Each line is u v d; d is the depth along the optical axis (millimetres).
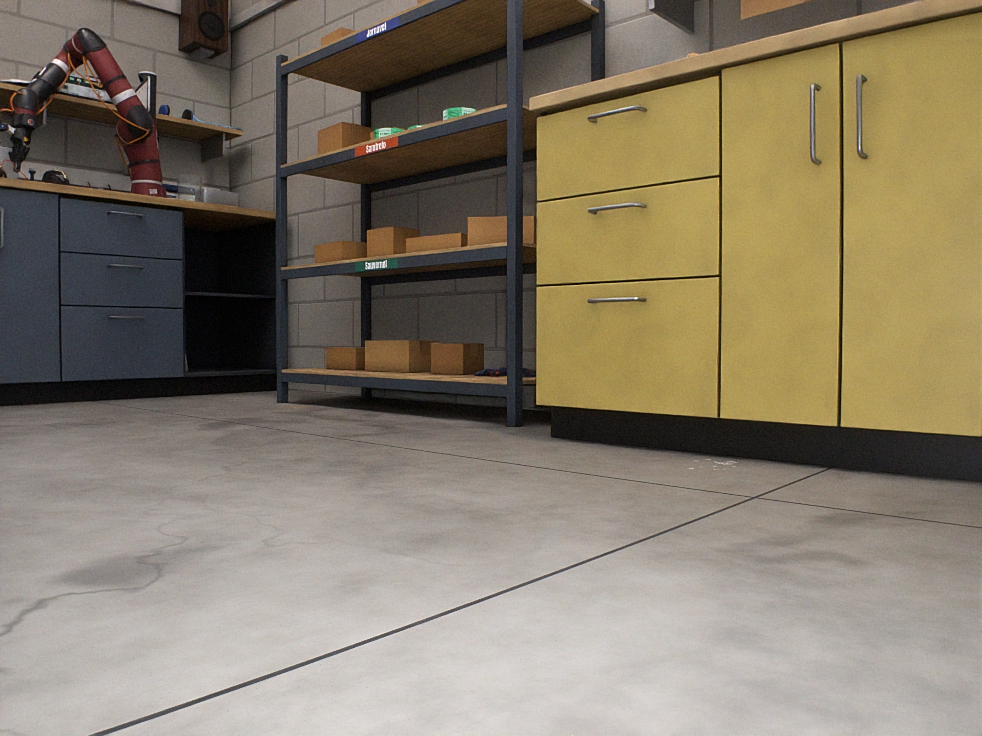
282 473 1527
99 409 2873
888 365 1453
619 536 1043
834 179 1510
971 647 646
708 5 2375
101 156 3802
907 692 566
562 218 1965
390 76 3260
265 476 1492
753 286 1631
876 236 1460
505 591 816
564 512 1190
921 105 1396
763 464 1634
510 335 2330
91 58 3199
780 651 650
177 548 973
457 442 1993
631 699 566
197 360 4209
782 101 1574
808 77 1536
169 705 550
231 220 3862
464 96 3092
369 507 1223
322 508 1214
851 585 823
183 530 1065
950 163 1367
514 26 2284
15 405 3025
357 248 3118
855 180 1482
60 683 580
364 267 2787
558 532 1066
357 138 3118
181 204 3454
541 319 2020
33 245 3009
